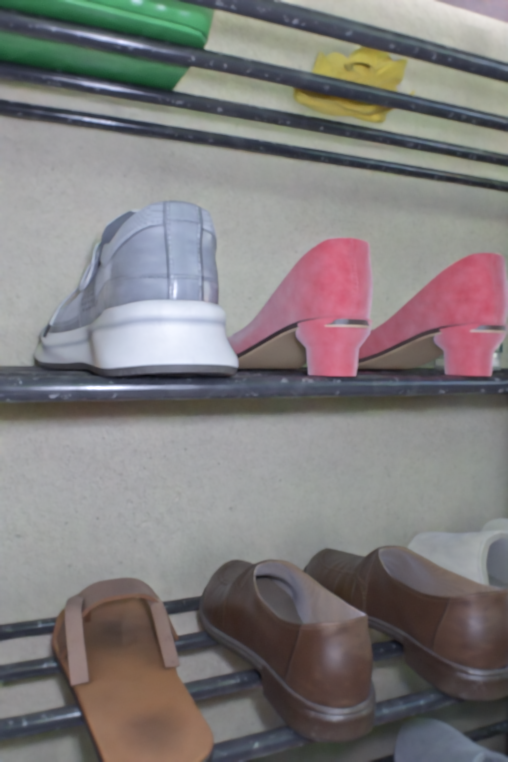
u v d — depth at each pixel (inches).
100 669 17.12
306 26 14.52
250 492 25.79
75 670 16.52
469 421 30.32
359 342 15.09
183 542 24.72
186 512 24.72
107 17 15.10
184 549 24.75
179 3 15.50
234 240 25.03
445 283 16.94
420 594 17.85
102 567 23.47
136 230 12.75
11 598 22.21
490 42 29.87
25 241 21.88
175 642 19.97
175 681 16.57
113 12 14.91
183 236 12.77
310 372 15.52
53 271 22.31
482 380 17.00
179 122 23.91
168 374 12.77
